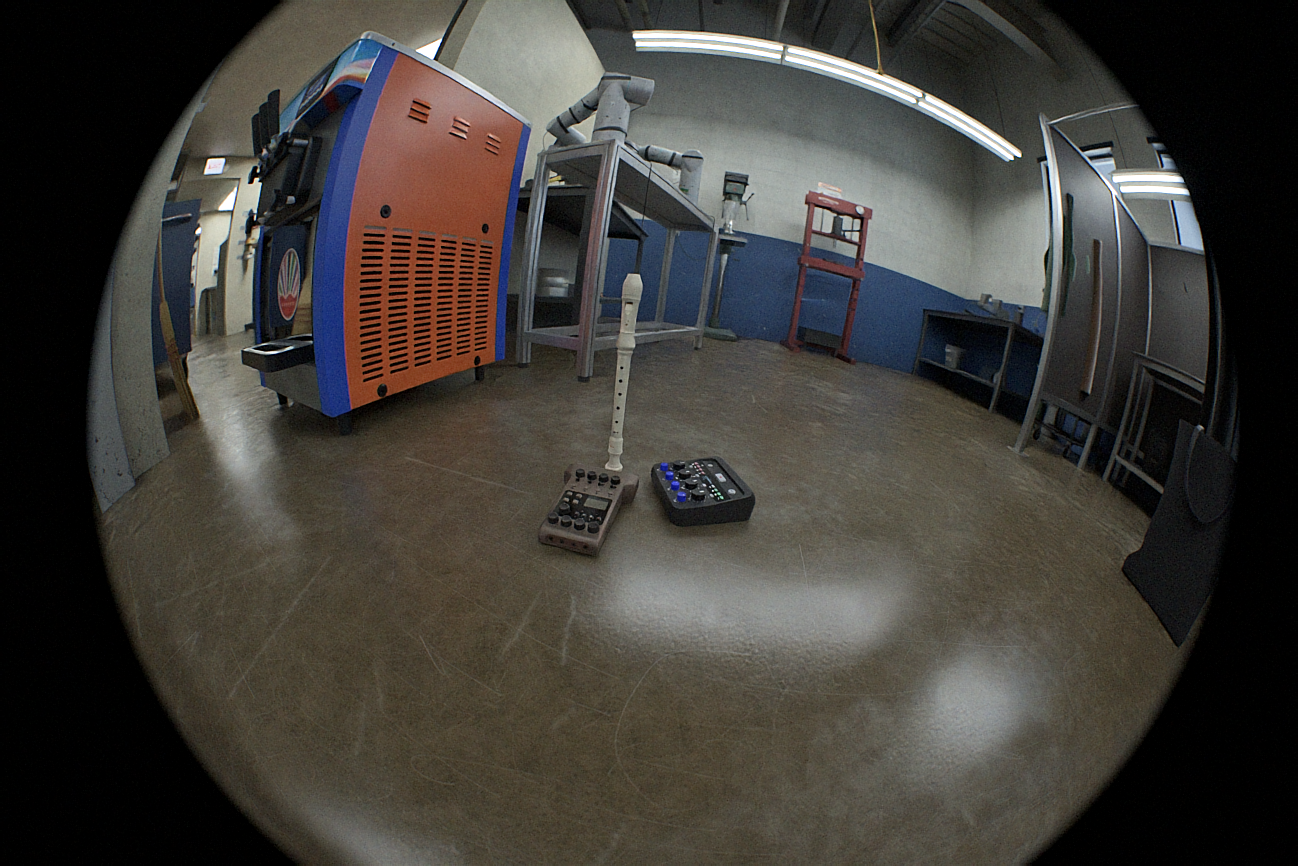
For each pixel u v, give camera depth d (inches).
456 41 27.35
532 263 42.88
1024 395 90.14
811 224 116.09
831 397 57.60
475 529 15.99
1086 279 30.23
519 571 14.06
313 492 14.51
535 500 19.39
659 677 10.27
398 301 23.32
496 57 36.90
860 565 16.86
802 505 22.63
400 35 31.72
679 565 16.12
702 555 17.00
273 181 10.73
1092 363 34.61
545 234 86.69
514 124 27.75
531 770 6.21
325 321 16.54
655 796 6.04
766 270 141.69
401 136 16.00
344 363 19.21
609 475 20.33
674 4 88.99
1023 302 87.95
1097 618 8.14
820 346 133.85
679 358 70.89
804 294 143.01
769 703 9.36
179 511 6.24
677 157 66.62
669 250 80.59
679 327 85.67
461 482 19.60
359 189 15.07
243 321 82.79
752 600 14.29
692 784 6.48
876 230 126.96
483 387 37.71
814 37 85.14
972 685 8.32
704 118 118.66
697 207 60.79
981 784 3.68
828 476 27.41
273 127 6.80
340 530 12.81
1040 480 32.74
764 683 10.19
